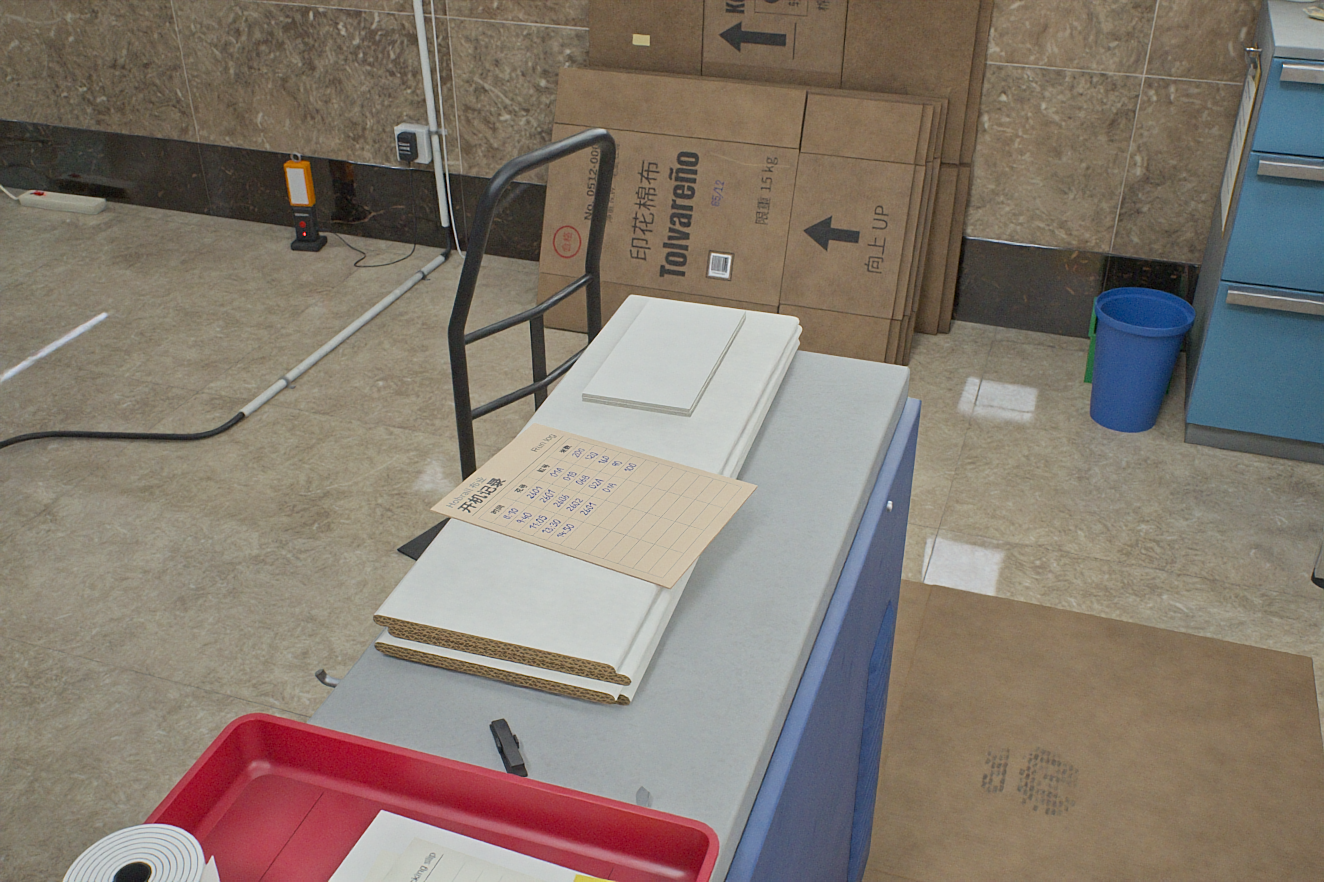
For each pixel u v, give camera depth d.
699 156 2.918
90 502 2.492
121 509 2.472
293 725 0.820
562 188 3.029
